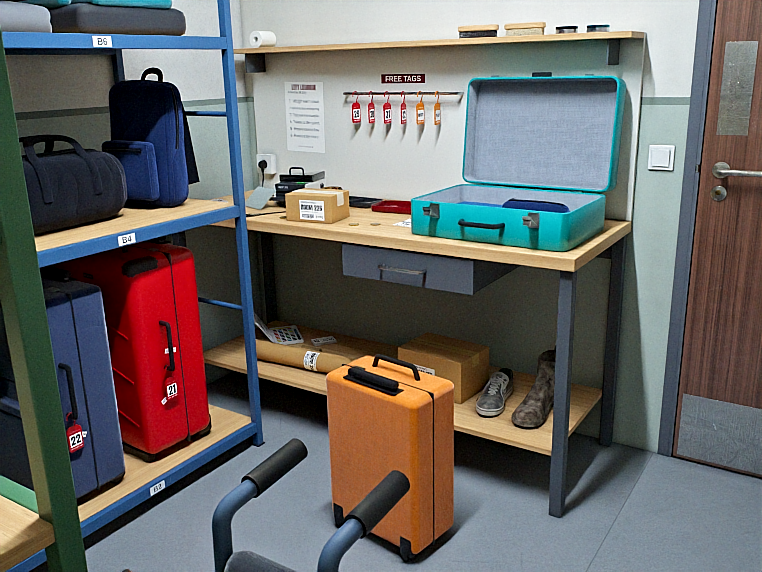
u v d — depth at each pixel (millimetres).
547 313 2819
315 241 3361
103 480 2336
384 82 2932
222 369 3480
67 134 2640
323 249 3347
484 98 2678
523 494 2477
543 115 2563
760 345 2419
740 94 2268
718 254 2420
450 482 2192
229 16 2412
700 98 2333
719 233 2402
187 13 3020
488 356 2755
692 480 2534
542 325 2843
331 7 3004
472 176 2736
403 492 836
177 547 2248
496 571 2106
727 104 2295
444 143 2855
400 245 2388
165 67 2964
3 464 2265
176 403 2543
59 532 781
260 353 3054
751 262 2371
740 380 2481
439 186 2915
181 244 3016
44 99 2549
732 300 2432
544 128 2567
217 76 3204
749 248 2364
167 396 2482
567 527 2296
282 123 3269
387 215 2742
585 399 2661
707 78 2308
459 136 2813
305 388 2844
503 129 2653
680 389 2601
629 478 2555
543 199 2517
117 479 2417
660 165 2445
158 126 2467
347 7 2963
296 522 2356
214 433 2735
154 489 2415
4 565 737
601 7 2436
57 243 2064
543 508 2397
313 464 2697
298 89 3173
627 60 2414
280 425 2998
